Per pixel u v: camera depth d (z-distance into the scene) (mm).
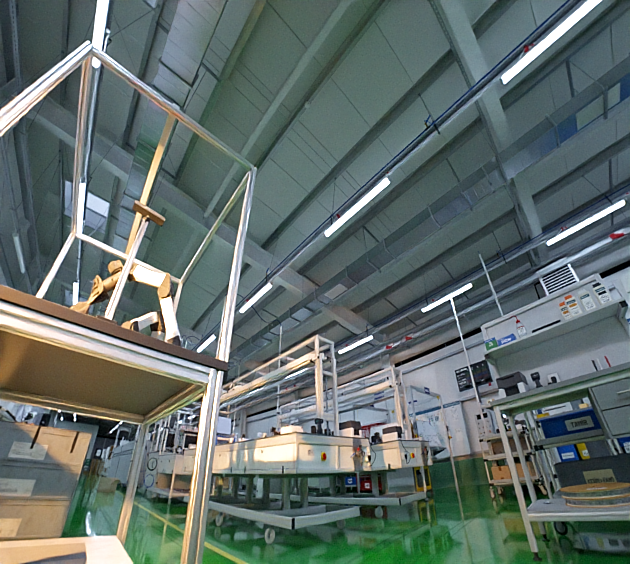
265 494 3618
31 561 591
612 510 1250
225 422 5342
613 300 1850
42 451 2211
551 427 2090
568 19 2362
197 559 640
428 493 6146
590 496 1370
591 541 1550
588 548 1452
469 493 5092
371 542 2305
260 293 6170
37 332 578
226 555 1990
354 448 2964
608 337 1822
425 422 6523
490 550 1717
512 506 3127
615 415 1363
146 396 1236
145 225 913
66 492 2223
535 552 1441
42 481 2136
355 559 1861
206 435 790
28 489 2052
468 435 7262
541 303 2263
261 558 1941
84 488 6929
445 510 3555
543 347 2158
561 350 2045
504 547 1730
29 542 1075
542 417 3211
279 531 2940
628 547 1356
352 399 5286
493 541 1901
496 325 2543
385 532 2651
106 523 2835
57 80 829
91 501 4508
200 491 714
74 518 2931
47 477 2170
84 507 3786
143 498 5739
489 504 3524
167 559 1811
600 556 1315
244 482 10741
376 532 2686
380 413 9876
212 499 3972
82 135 1222
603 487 1394
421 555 1814
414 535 2406
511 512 2801
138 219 1714
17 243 4769
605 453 3769
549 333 2028
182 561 637
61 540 1156
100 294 1197
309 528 3091
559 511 1420
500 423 1840
